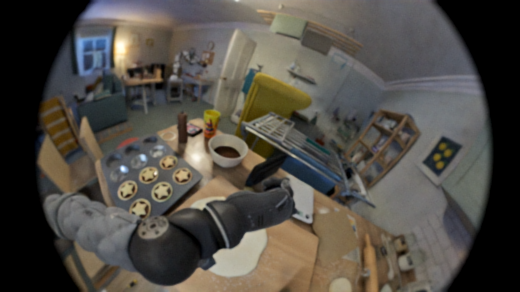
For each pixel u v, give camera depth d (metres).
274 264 0.215
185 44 2.475
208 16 1.458
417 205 0.378
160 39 2.143
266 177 0.442
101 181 0.143
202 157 0.425
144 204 0.184
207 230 0.087
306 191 0.478
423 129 0.498
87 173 0.251
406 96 0.783
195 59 2.019
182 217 0.079
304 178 0.763
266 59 2.072
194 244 0.075
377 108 1.476
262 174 0.376
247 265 0.194
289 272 0.203
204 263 0.111
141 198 0.193
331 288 0.170
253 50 2.027
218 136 0.445
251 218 0.125
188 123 0.532
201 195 0.296
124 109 1.079
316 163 0.692
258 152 1.596
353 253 0.290
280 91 1.083
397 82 0.909
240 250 0.219
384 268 0.220
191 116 2.236
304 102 1.056
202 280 0.134
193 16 1.417
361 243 0.337
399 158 0.736
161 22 1.487
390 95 1.151
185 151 0.408
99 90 0.560
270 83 1.073
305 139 0.992
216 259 0.182
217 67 2.560
